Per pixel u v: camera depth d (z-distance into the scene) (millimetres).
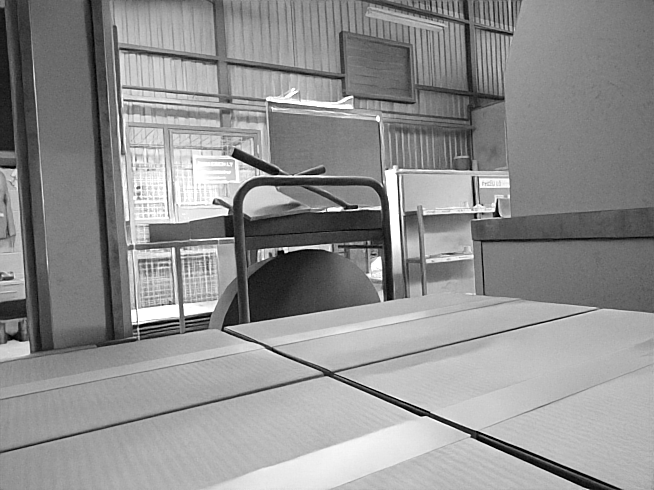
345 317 861
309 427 383
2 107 1201
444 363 540
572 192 1131
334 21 6787
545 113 1176
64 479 322
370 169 3240
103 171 1154
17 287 4361
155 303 5381
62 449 370
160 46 5570
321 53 6667
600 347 564
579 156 1111
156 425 407
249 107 5884
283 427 385
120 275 1171
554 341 605
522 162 1238
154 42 5516
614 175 1048
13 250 4706
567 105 1128
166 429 397
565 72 1127
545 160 1184
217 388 499
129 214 4270
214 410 434
